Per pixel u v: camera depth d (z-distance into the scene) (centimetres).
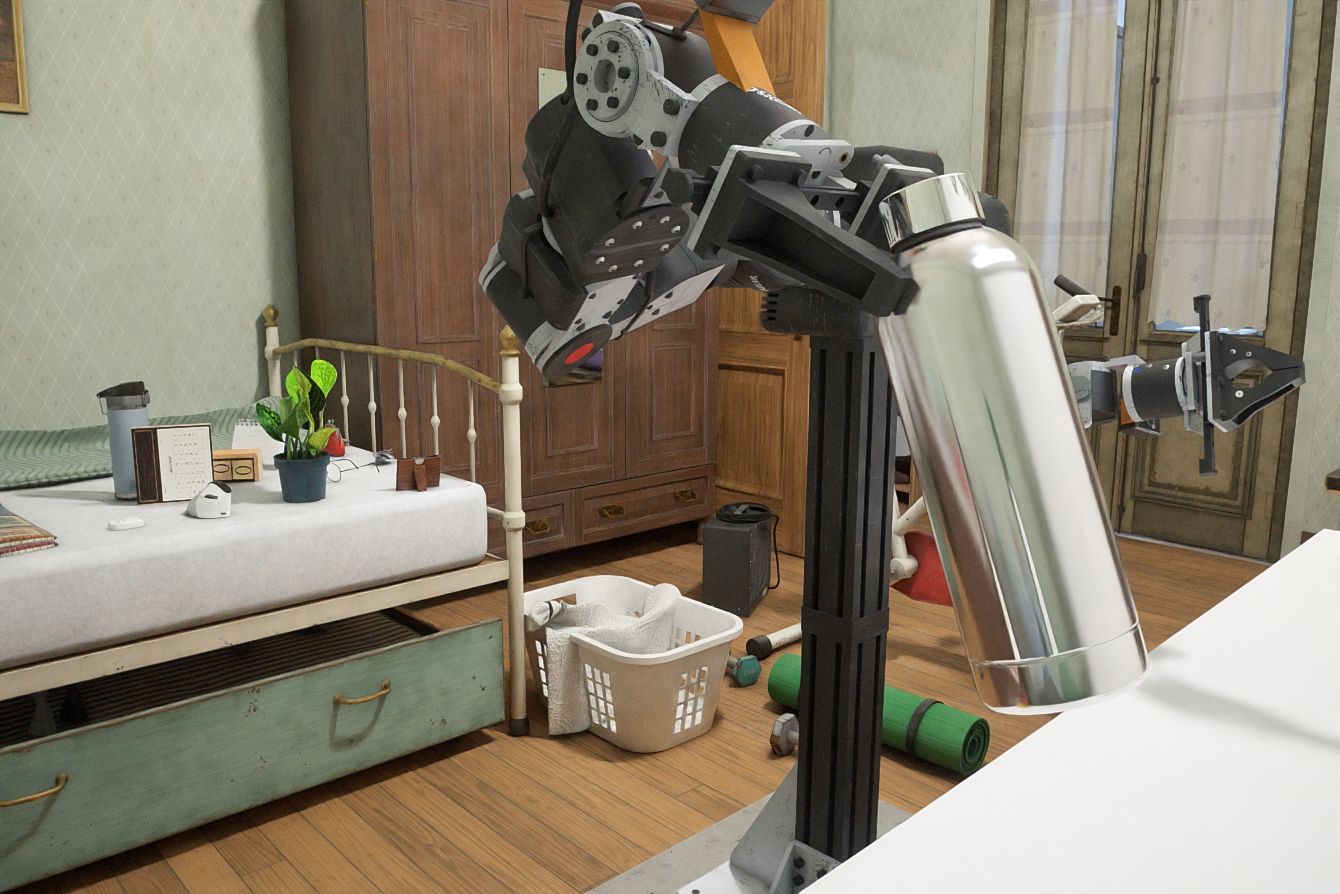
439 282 314.0
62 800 177.4
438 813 212.1
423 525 224.6
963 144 465.5
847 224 84.8
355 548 213.9
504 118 321.6
